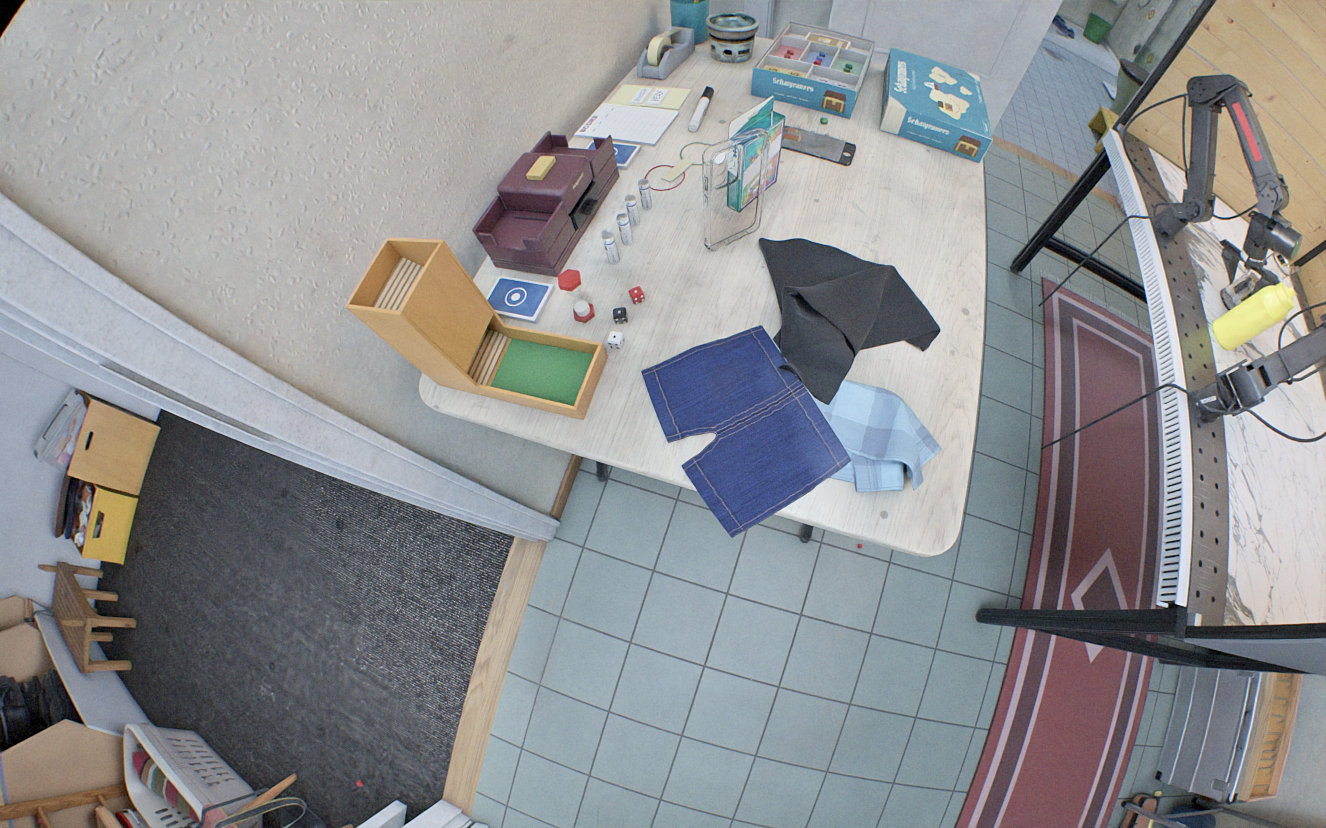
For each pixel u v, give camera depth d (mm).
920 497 493
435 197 447
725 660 1145
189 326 206
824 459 494
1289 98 352
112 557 1044
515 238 511
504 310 533
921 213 594
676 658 1144
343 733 1047
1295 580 488
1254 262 493
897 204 597
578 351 523
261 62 161
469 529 1212
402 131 348
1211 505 523
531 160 494
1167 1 1293
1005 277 1450
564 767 1066
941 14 1071
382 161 345
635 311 542
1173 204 601
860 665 1143
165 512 1186
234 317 256
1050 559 1206
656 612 1171
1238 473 537
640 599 1178
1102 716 1084
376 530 1204
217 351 240
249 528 1189
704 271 557
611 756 1078
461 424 684
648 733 1096
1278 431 415
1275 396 584
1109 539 1220
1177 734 1004
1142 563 1201
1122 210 1611
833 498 491
